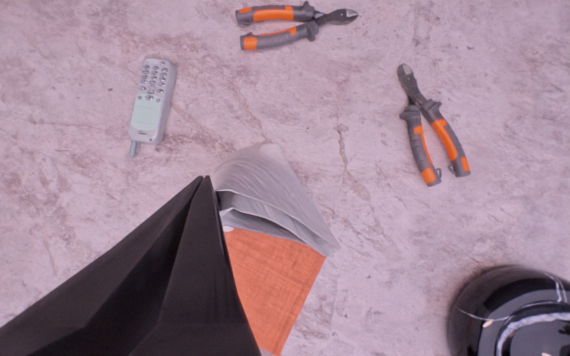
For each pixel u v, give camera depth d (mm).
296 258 434
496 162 439
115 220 451
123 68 474
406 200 438
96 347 55
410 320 422
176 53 473
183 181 453
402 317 423
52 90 475
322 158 449
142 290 68
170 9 481
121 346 62
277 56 467
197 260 65
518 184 435
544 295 355
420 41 461
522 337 399
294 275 430
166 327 50
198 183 96
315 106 457
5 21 489
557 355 385
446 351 416
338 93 458
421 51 460
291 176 404
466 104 449
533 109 445
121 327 62
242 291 430
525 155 439
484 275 402
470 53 457
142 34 479
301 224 309
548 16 458
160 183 454
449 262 428
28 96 475
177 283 60
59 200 457
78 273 64
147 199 452
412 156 444
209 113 462
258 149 429
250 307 427
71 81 475
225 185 123
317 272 432
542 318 389
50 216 455
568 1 459
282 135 454
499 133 443
